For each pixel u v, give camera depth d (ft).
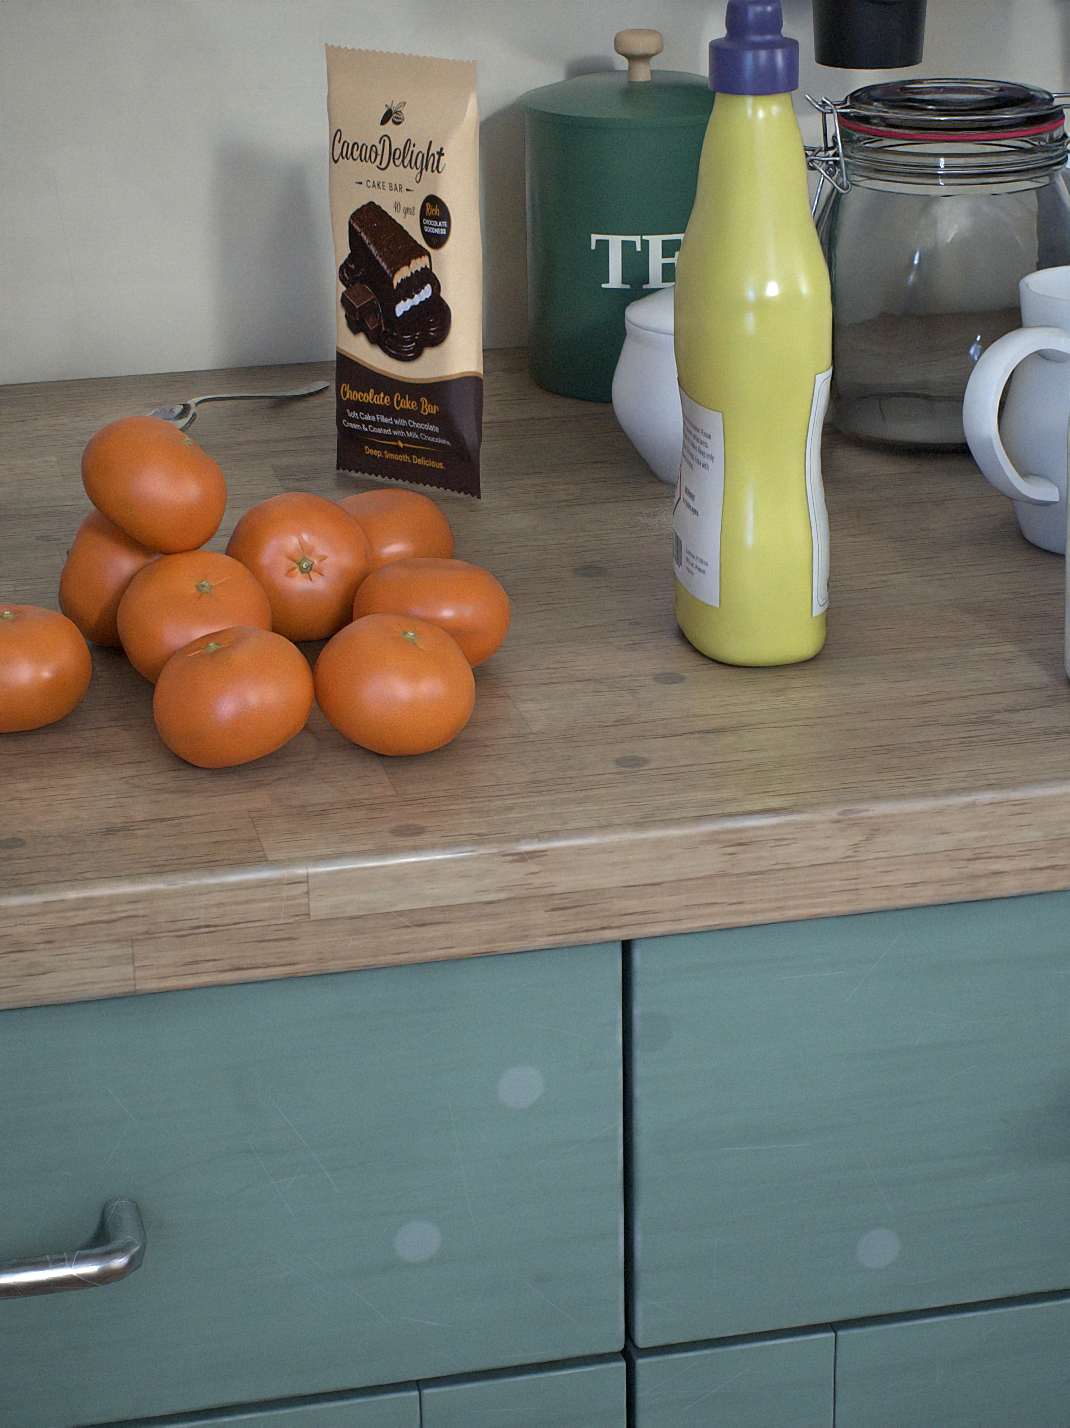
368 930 3.233
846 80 5.107
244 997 3.299
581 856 3.259
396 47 4.928
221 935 3.198
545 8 4.960
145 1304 3.392
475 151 4.199
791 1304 3.575
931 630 3.814
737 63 3.529
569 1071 3.414
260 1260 3.406
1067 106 4.444
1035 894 3.471
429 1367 3.497
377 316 4.317
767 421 3.593
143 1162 3.336
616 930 3.296
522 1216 3.460
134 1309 3.391
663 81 4.761
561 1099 3.423
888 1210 3.563
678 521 3.752
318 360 5.065
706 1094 3.461
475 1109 3.403
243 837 3.260
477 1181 3.433
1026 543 4.121
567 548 4.133
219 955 3.205
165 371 5.016
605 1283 3.512
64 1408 3.412
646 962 3.391
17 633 3.504
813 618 3.686
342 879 3.208
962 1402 3.672
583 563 4.074
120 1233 3.273
